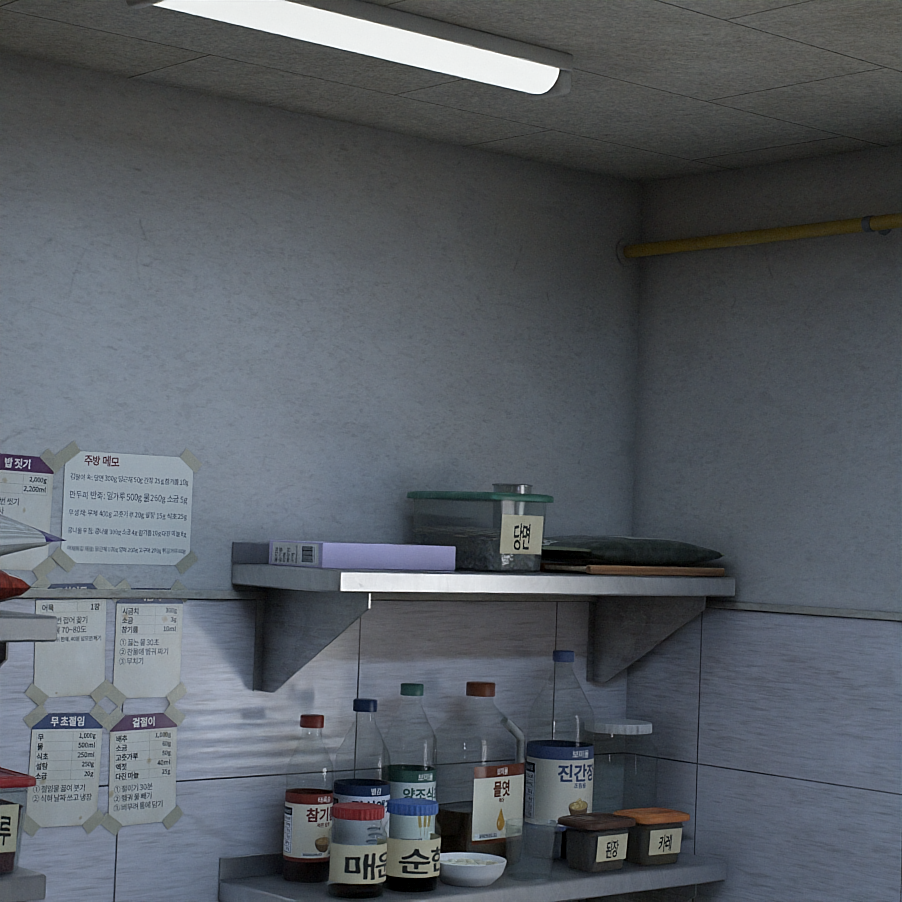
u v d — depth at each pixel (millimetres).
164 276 2717
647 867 3002
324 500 2893
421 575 2687
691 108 2741
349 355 2925
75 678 2623
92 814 2638
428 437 3023
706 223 3219
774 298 3102
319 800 2757
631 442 3310
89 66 2620
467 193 3077
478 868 2764
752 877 3075
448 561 2800
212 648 2765
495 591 2775
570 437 3218
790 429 3064
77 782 2624
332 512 2903
